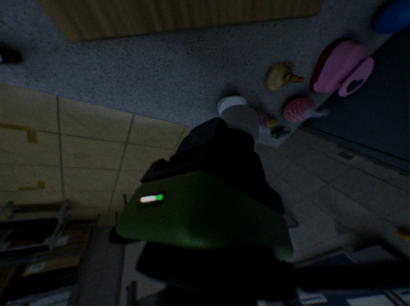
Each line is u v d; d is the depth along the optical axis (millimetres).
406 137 296
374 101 347
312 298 901
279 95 326
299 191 1116
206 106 290
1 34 155
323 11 233
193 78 245
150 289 1525
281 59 268
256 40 233
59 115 924
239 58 245
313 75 311
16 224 1213
